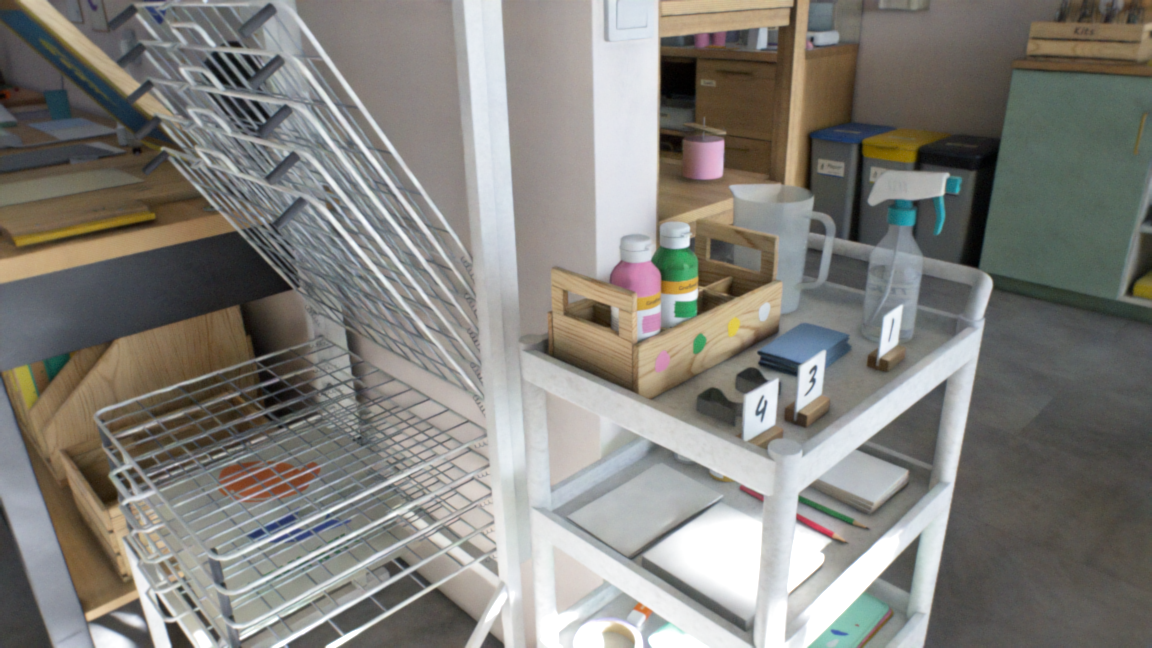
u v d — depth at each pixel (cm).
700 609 86.0
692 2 111.1
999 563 178.2
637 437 124.9
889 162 344.0
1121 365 264.6
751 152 370.5
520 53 106.7
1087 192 290.5
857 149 354.3
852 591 90.8
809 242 117.8
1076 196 293.5
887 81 376.5
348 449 130.7
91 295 131.3
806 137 370.5
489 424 112.5
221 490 121.0
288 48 131.6
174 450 179.8
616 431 120.8
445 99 121.6
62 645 141.2
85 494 153.3
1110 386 251.6
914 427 232.4
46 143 207.3
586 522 102.9
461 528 159.1
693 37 389.9
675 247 87.7
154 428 182.6
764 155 366.0
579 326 89.3
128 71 216.8
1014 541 184.9
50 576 136.8
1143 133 273.0
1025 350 277.0
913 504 105.4
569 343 91.4
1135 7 297.2
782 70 133.7
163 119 145.8
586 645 113.9
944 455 104.7
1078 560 178.2
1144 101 270.1
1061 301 314.5
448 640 161.9
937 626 161.6
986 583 172.5
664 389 88.6
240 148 124.1
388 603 172.0
